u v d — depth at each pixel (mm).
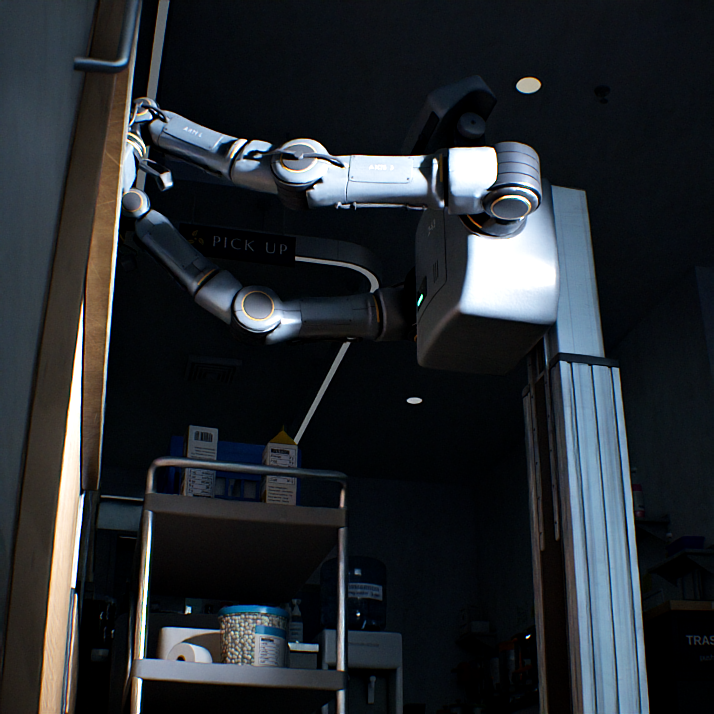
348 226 4950
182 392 6615
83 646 3753
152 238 1979
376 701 3972
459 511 8317
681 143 4499
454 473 8166
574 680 1547
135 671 2089
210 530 2348
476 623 7586
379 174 1677
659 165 4646
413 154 2024
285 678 2151
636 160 4618
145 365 6272
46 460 648
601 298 5730
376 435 7476
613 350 6262
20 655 594
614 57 4022
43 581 616
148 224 1982
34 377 788
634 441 5874
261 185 1719
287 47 3995
